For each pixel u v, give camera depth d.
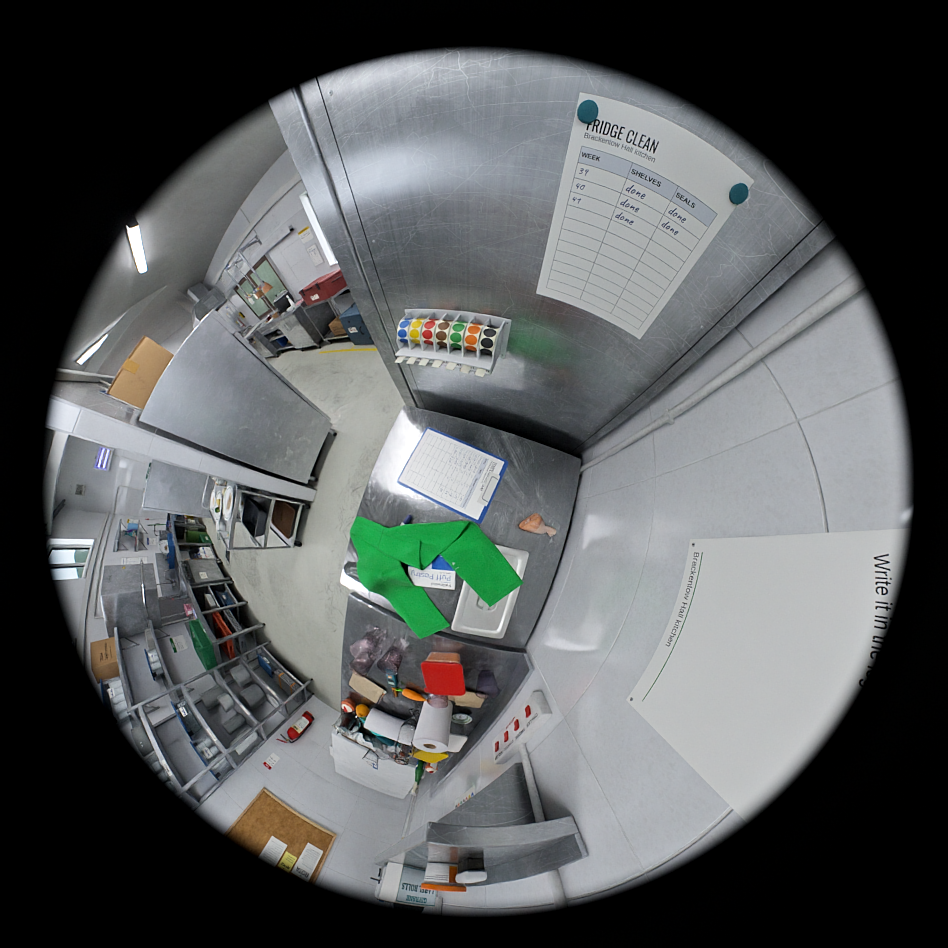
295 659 0.946
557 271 0.155
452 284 0.227
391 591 0.524
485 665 0.482
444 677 0.397
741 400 0.077
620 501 0.405
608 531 0.418
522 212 0.072
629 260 0.082
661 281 0.080
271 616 1.061
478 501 0.609
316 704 0.685
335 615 1.203
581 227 0.069
